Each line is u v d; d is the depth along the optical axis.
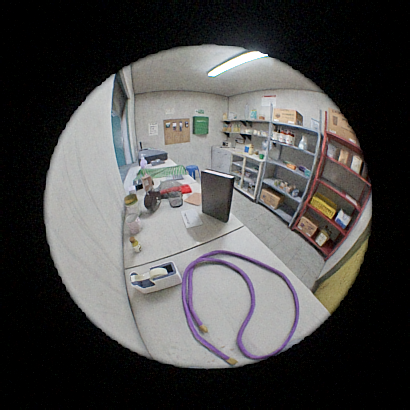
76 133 0.124
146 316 0.203
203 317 0.224
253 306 0.233
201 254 0.404
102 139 0.324
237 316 0.222
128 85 0.639
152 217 0.561
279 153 1.829
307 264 1.096
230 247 0.428
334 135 0.606
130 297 0.241
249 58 0.448
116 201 0.480
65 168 0.109
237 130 2.345
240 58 0.486
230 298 0.272
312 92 0.636
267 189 2.052
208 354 0.122
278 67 0.475
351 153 0.605
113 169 0.493
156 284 0.256
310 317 0.147
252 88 1.457
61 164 0.092
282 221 1.828
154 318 0.203
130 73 0.522
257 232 1.652
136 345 0.093
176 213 0.590
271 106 1.187
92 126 0.207
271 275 0.320
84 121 0.144
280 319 0.185
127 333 0.110
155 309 0.228
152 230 0.490
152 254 0.390
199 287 0.303
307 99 0.815
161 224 0.523
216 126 2.694
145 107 1.676
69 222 0.120
